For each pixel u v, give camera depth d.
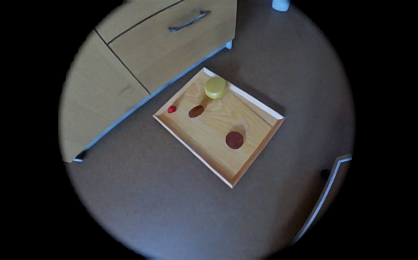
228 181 0.451
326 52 0.636
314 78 0.583
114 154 0.555
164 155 0.531
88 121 0.430
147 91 0.528
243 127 0.525
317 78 0.581
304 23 0.740
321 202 0.313
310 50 0.648
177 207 0.458
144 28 0.340
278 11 0.802
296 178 0.448
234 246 0.393
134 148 0.555
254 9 0.825
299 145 0.487
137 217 0.456
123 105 0.495
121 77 0.407
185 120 0.563
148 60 0.428
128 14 0.283
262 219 0.415
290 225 0.394
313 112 0.526
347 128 0.482
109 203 0.482
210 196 0.461
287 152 0.484
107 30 0.278
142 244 0.416
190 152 0.524
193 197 0.465
